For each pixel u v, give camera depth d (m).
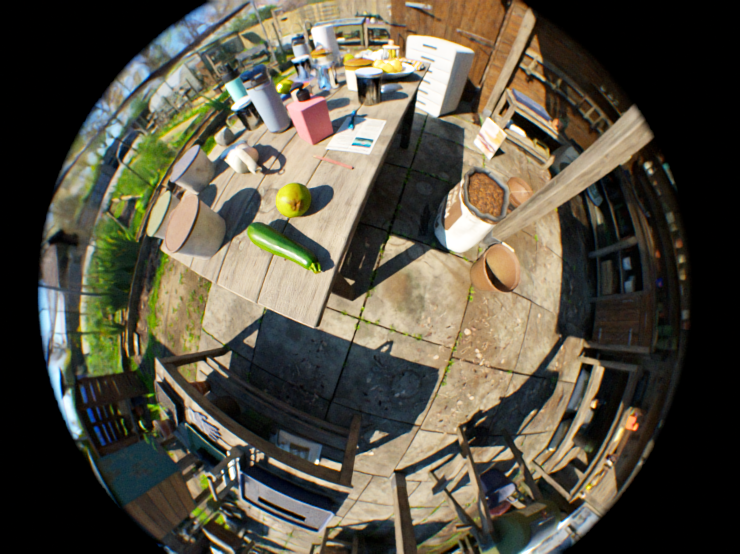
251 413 0.787
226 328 1.155
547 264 1.081
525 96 0.666
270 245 0.325
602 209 0.943
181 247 0.264
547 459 0.798
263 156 0.410
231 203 0.395
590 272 1.030
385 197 1.201
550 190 0.443
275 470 0.447
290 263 0.363
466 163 1.216
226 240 0.381
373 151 0.388
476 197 0.701
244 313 1.159
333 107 0.425
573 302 1.023
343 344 1.106
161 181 1.307
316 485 0.435
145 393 1.027
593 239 1.065
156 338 1.195
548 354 0.997
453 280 1.113
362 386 1.068
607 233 0.819
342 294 0.736
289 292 0.356
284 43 1.481
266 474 0.428
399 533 0.392
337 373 1.086
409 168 1.229
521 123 1.083
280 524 0.849
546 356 0.997
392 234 1.166
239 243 0.377
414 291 1.119
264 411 0.842
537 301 1.058
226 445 0.464
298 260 0.328
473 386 1.025
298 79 0.488
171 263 1.277
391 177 1.219
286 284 0.359
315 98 0.277
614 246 0.637
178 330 1.186
